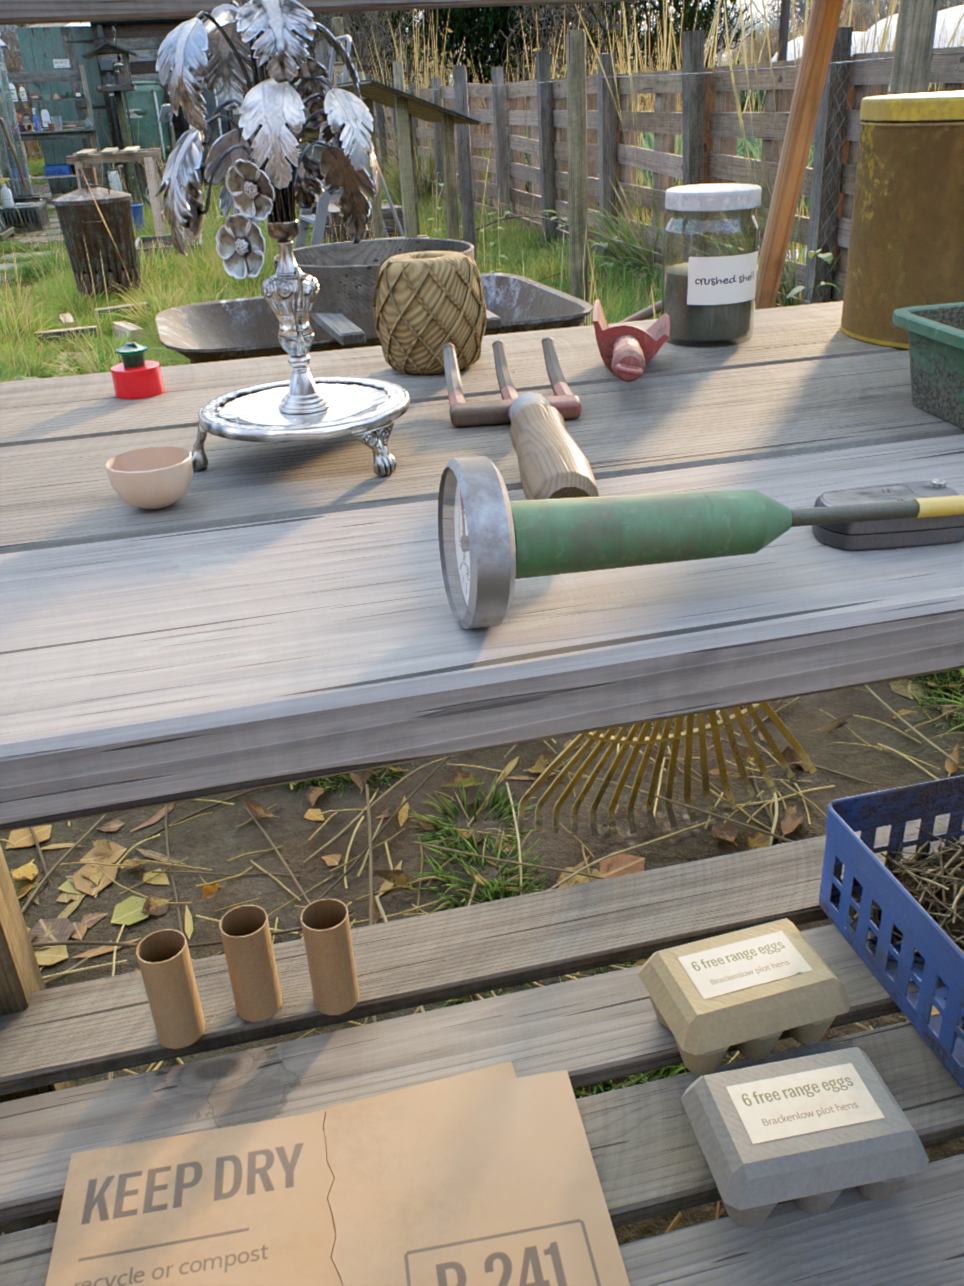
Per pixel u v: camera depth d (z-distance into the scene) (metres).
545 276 5.985
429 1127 0.855
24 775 0.357
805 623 0.408
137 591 0.461
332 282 2.005
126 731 0.361
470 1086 0.889
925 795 1.054
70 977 1.405
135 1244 0.779
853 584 0.434
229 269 0.532
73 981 1.399
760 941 0.937
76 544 0.523
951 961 0.859
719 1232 0.777
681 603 0.426
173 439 0.669
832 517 0.434
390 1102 0.878
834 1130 0.767
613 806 1.605
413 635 0.412
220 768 0.373
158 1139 0.857
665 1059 0.927
